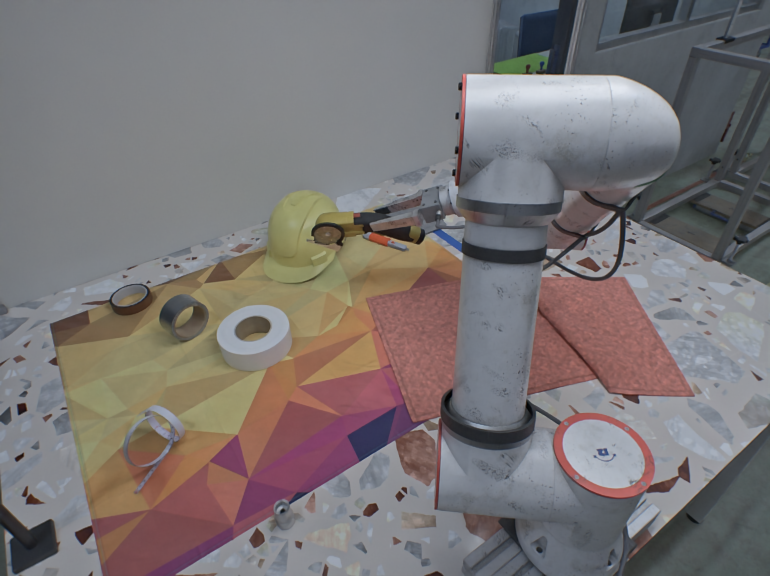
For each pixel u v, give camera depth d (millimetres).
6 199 1121
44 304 1253
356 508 823
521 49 3789
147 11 1088
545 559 682
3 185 1104
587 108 469
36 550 772
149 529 803
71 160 1153
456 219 1516
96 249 1291
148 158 1247
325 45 1353
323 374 1048
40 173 1132
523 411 605
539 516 608
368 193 1658
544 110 473
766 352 1065
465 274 566
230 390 1021
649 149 478
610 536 626
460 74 1668
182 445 923
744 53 3256
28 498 851
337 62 1398
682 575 1522
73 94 1090
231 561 763
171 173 1298
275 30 1259
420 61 1552
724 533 1615
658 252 1357
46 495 855
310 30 1309
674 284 1249
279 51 1292
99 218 1255
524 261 527
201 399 1005
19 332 1175
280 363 1076
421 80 1592
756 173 2279
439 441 625
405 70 1538
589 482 576
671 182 3460
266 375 1050
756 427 922
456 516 808
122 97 1146
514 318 548
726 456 878
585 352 1049
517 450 592
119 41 1087
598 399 981
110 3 1044
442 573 742
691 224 3040
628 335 1109
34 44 1009
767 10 3135
